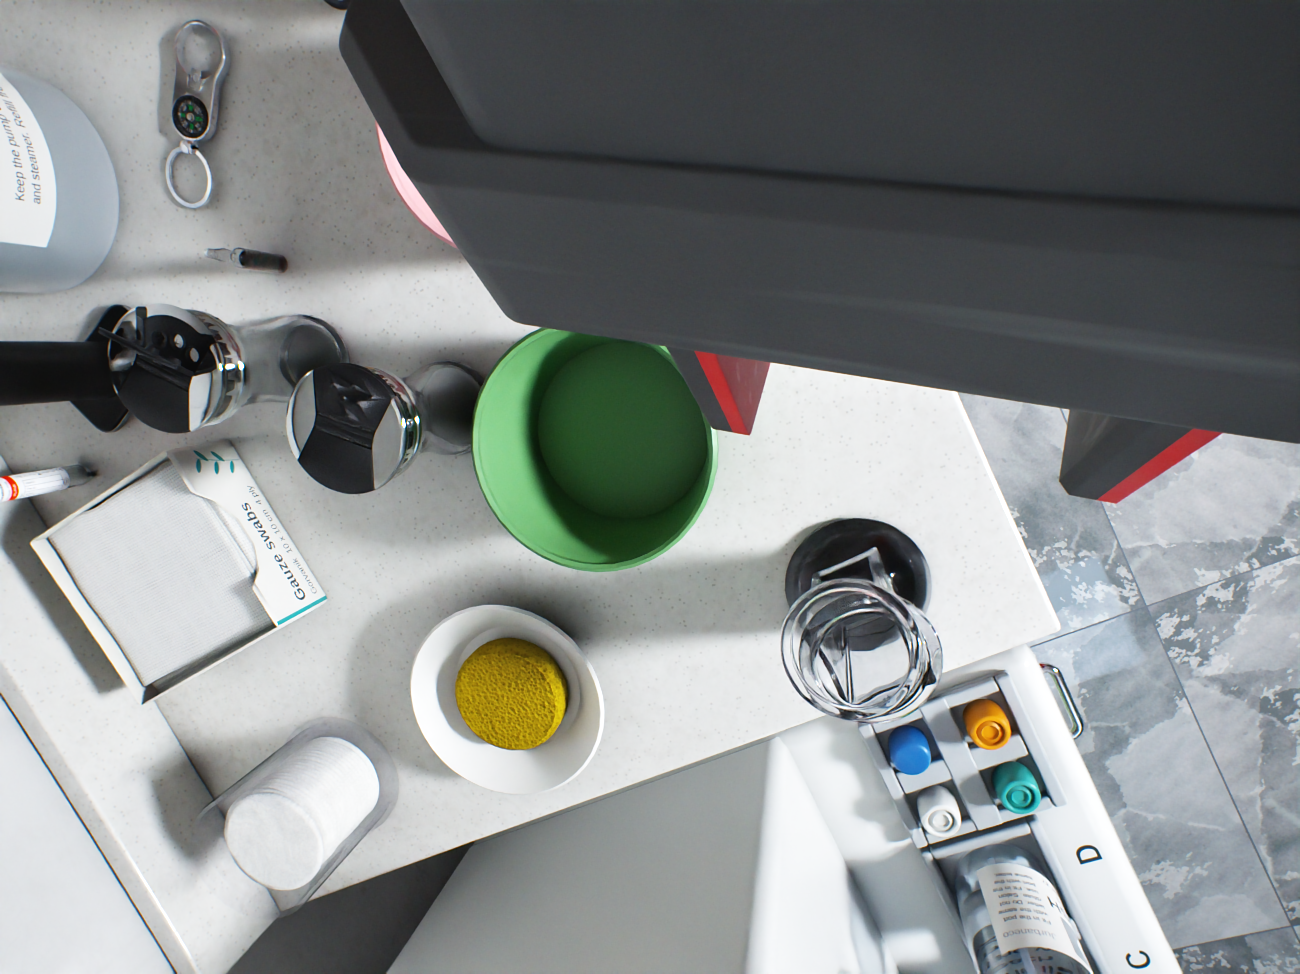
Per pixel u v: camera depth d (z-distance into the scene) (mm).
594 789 433
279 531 428
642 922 393
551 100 55
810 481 373
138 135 400
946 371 69
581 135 57
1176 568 1194
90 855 429
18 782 414
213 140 393
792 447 371
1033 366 64
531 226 66
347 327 401
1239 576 1180
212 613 412
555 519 366
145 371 317
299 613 413
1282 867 1264
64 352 386
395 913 598
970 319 60
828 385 362
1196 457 1155
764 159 54
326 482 312
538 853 517
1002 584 366
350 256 392
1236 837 1267
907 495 366
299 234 395
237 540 403
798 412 367
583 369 376
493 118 58
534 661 399
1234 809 1258
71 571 423
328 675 451
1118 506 1191
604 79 51
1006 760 477
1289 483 1140
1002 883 460
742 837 422
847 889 500
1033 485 1208
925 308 61
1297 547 1157
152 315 314
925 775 489
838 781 512
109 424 432
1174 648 1221
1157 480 1172
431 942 474
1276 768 1231
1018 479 1210
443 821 458
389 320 396
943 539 367
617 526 378
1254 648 1198
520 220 65
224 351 317
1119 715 1260
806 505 376
